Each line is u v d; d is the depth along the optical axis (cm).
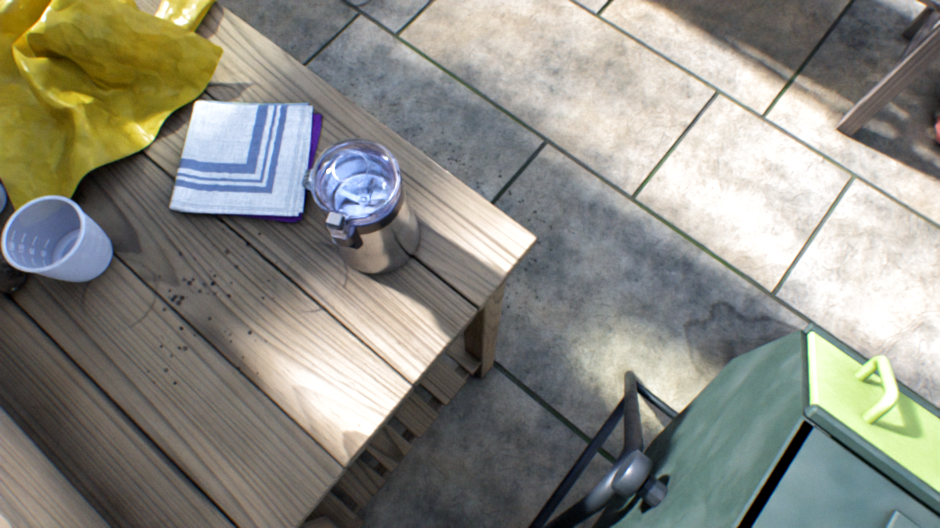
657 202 170.1
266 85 80.8
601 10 193.5
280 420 66.3
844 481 53.0
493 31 190.9
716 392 86.6
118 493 64.0
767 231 166.7
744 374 80.3
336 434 65.7
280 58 82.3
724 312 159.2
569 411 151.4
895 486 52.8
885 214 167.7
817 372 61.4
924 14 178.4
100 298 71.3
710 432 76.1
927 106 179.0
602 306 160.3
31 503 55.8
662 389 152.8
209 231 74.0
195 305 70.8
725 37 188.5
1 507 23.0
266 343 69.2
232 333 69.6
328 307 70.3
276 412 66.6
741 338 156.8
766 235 166.3
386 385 67.5
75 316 70.6
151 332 69.9
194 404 67.0
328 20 193.4
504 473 146.8
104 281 72.0
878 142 175.3
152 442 66.1
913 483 52.0
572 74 185.0
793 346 70.4
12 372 68.5
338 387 67.4
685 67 185.1
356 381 67.6
